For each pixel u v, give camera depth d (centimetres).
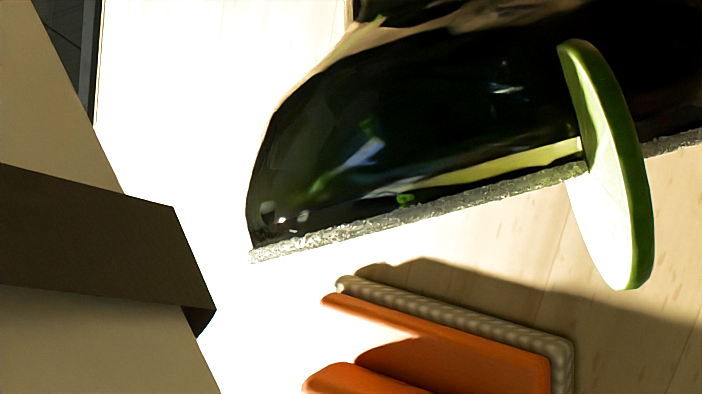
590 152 20.1
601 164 19.6
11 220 5.0
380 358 37.8
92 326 5.4
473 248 35.9
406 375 37.1
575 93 20.2
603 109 18.8
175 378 5.7
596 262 21.4
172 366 5.8
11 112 5.8
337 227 22.7
